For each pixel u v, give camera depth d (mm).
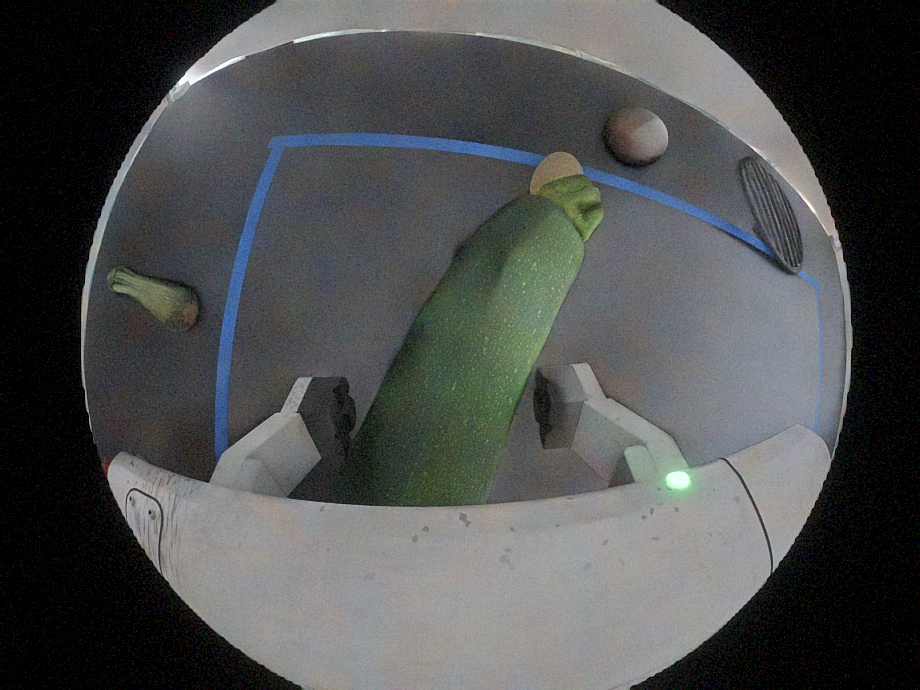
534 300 89
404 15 251
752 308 280
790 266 278
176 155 234
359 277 242
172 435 209
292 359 230
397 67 268
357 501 80
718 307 273
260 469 61
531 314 89
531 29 272
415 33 277
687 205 282
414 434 82
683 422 256
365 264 243
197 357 221
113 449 189
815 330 300
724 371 266
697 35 154
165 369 215
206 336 224
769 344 279
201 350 222
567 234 91
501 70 278
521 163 265
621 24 222
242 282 231
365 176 251
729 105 273
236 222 236
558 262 90
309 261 239
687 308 267
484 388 85
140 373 210
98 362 197
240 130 245
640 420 71
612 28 237
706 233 281
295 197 243
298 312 234
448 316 88
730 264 281
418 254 248
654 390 255
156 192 227
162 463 203
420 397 84
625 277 263
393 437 83
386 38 273
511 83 277
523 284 88
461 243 252
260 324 230
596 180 271
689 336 265
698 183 289
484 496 88
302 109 253
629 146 236
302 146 249
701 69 228
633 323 259
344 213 246
